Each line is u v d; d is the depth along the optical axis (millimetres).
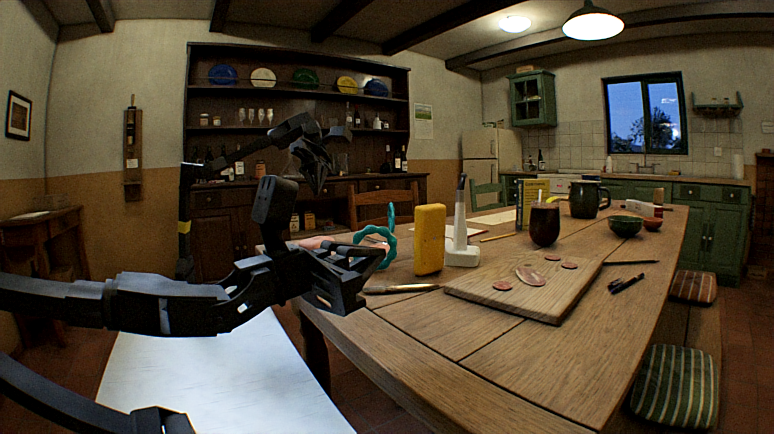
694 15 1448
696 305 779
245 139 2565
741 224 1434
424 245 591
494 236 927
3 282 106
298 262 300
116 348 514
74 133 1652
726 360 811
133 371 454
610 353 282
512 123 3673
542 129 3660
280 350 644
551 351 314
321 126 2791
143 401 378
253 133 2603
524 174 3293
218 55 2331
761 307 1033
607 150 3076
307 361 848
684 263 1891
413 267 669
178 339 625
